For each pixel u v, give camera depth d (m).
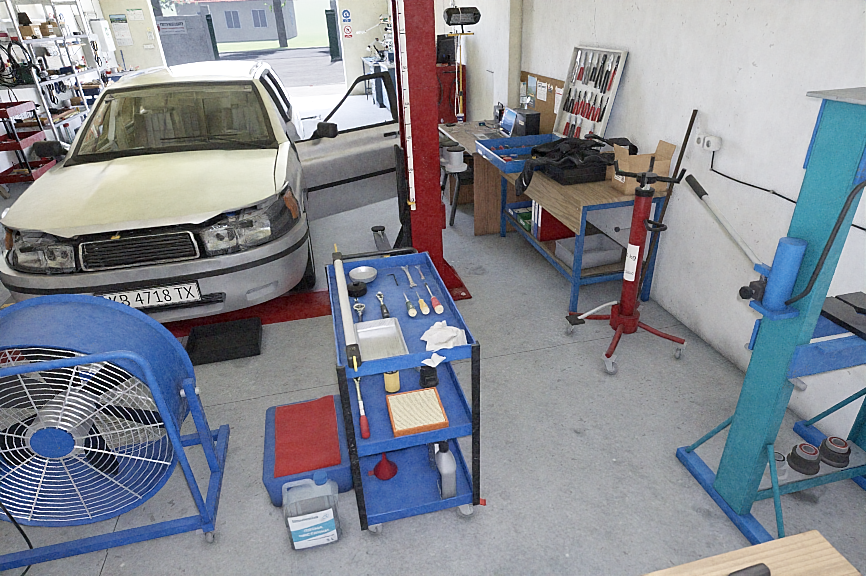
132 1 11.231
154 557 2.030
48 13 8.766
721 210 2.884
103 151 3.975
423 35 3.028
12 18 6.522
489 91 6.293
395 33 3.210
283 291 3.364
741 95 2.641
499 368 3.004
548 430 2.553
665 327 3.314
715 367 2.937
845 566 0.996
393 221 5.163
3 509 1.845
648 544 1.999
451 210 4.925
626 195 3.186
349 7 12.199
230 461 2.453
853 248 2.186
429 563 1.964
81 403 1.901
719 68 2.756
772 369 1.772
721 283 2.962
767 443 1.865
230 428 2.650
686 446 2.361
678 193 3.212
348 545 2.043
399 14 2.950
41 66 7.842
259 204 3.188
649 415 2.618
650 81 3.323
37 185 3.379
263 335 3.410
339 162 4.385
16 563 1.880
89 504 2.033
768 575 0.968
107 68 10.614
